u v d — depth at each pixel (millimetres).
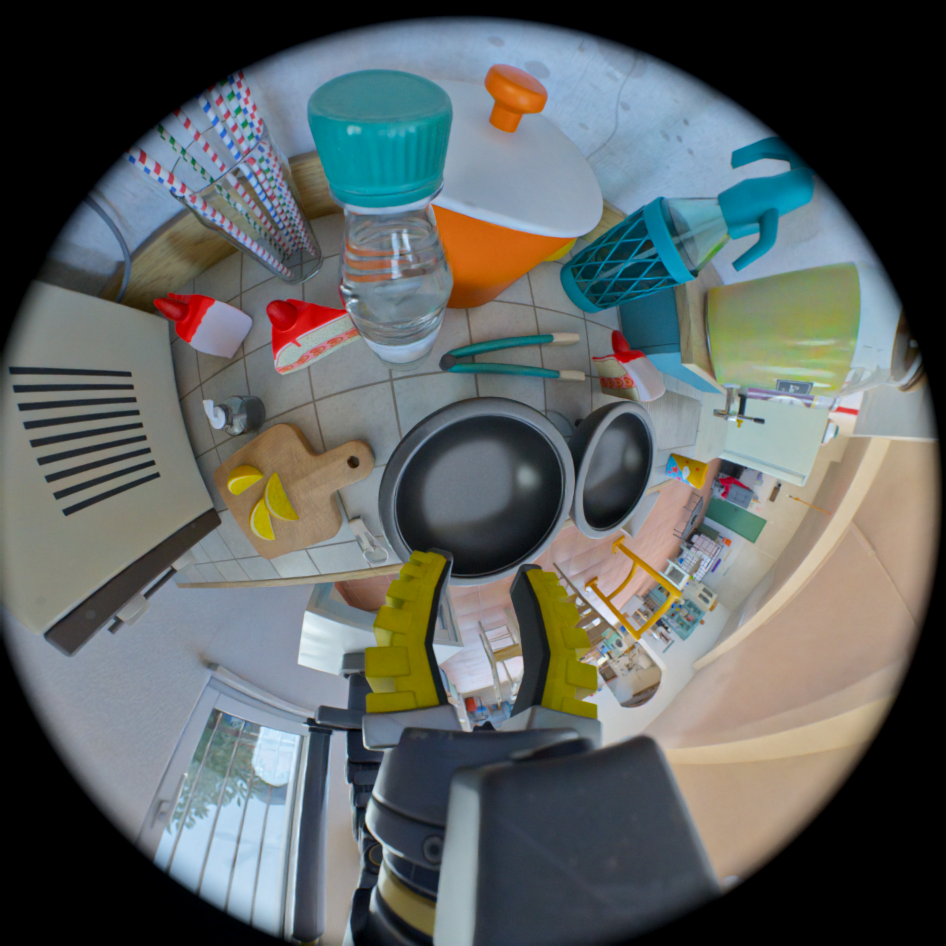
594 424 183
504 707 6011
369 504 248
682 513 2689
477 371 195
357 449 201
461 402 144
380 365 185
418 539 219
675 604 3652
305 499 206
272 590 638
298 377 162
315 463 194
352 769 120
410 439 146
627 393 191
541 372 204
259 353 130
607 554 2101
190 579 193
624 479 283
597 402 261
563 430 268
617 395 213
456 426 187
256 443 161
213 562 204
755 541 1911
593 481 300
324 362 165
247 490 176
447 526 256
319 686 620
